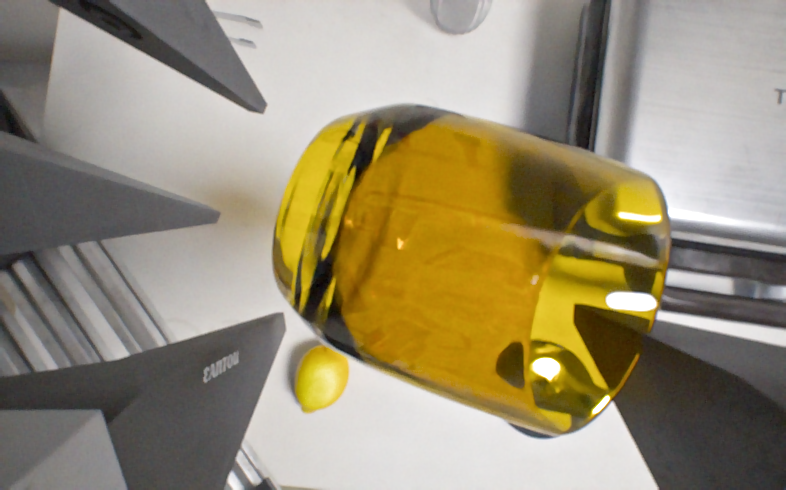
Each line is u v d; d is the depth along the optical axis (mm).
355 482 380
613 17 306
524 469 380
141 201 62
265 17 409
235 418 79
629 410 76
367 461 381
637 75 283
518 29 406
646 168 278
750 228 277
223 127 402
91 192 55
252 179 399
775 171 277
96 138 402
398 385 386
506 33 406
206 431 69
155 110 404
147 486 54
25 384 58
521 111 401
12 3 647
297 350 388
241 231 396
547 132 400
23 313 361
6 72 753
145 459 54
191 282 393
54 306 363
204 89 405
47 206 50
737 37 283
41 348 390
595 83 345
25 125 370
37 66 759
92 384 57
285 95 404
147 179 399
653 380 67
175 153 401
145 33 56
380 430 383
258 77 405
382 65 405
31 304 364
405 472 381
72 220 54
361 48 406
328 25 408
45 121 404
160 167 400
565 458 380
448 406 384
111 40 408
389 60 405
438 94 403
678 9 285
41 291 362
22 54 839
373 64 405
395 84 404
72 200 53
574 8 407
